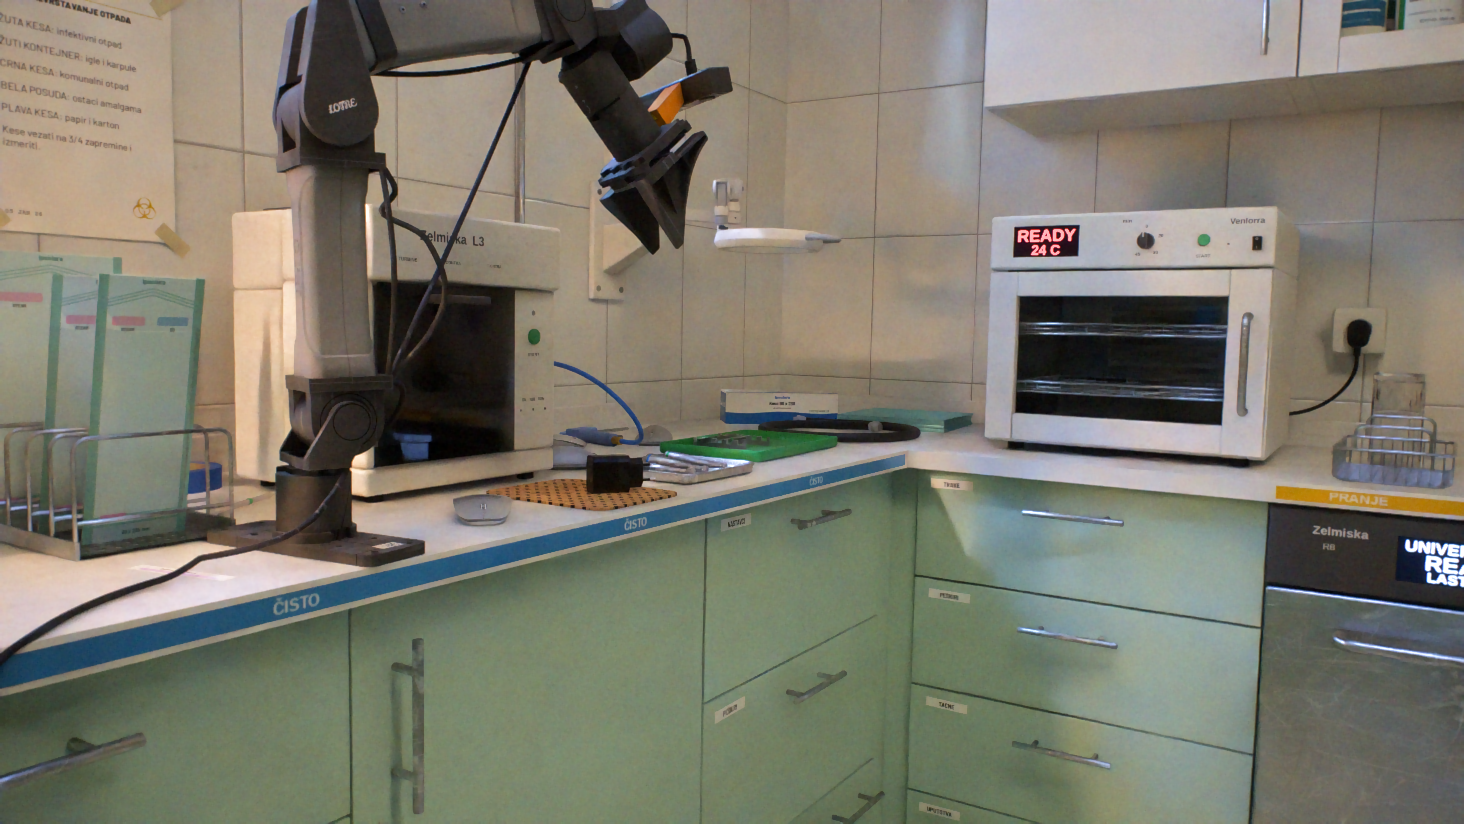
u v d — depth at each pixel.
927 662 1.834
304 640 0.855
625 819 1.241
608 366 2.043
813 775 1.647
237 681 0.808
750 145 2.429
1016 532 1.737
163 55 1.284
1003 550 1.750
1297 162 1.982
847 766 1.751
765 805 1.523
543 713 1.108
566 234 1.919
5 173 1.148
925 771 1.847
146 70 1.268
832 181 2.503
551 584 1.107
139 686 0.744
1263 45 1.676
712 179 2.306
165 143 1.293
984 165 2.304
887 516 1.851
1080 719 1.698
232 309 1.383
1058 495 1.696
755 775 1.493
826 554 1.639
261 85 1.398
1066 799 1.716
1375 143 1.914
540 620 1.096
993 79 1.947
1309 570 1.480
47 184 1.184
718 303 2.356
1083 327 2.091
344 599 0.840
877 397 2.453
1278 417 1.765
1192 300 1.980
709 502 1.279
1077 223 1.725
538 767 1.107
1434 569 1.402
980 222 2.316
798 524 1.497
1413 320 1.898
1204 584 1.586
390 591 0.878
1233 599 1.566
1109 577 1.660
